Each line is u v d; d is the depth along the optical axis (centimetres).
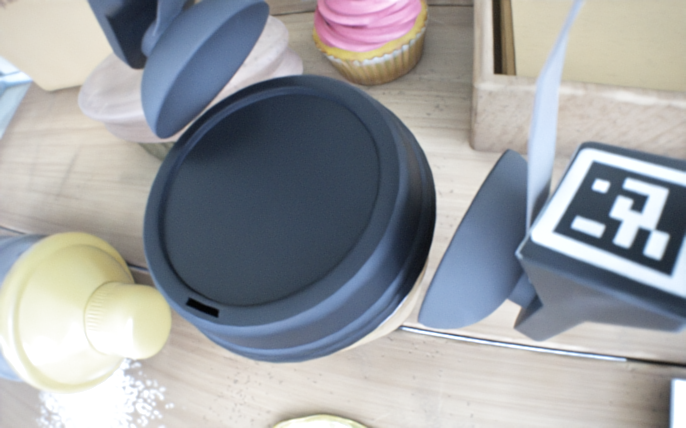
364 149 7.1
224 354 17.5
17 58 27.5
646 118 12.1
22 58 27.4
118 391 18.2
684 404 10.7
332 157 7.2
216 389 16.9
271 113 8.1
